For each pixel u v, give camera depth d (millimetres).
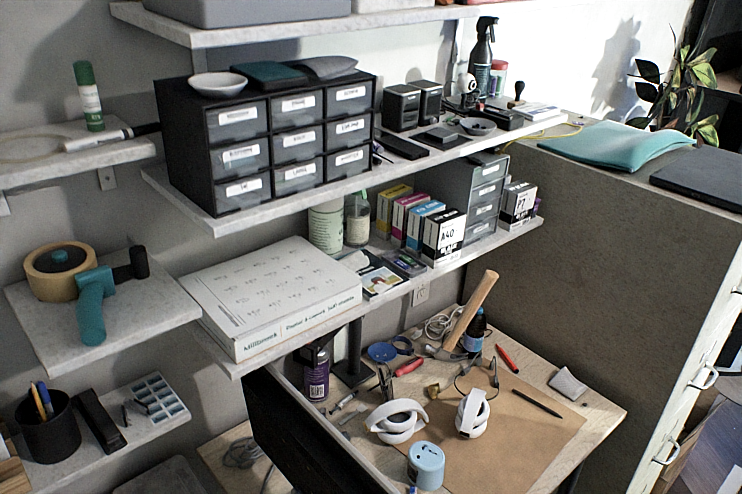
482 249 1316
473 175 1212
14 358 941
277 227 1206
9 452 922
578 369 1575
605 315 1451
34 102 800
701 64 1812
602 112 1999
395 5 854
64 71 808
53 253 845
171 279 914
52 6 765
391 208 1290
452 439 1352
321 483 925
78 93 833
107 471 1180
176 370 1188
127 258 961
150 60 882
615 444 1561
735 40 2350
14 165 696
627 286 1376
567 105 1812
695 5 2125
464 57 1377
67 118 838
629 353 1433
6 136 776
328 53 1102
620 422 1524
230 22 677
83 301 792
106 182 913
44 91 802
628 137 1519
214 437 1358
